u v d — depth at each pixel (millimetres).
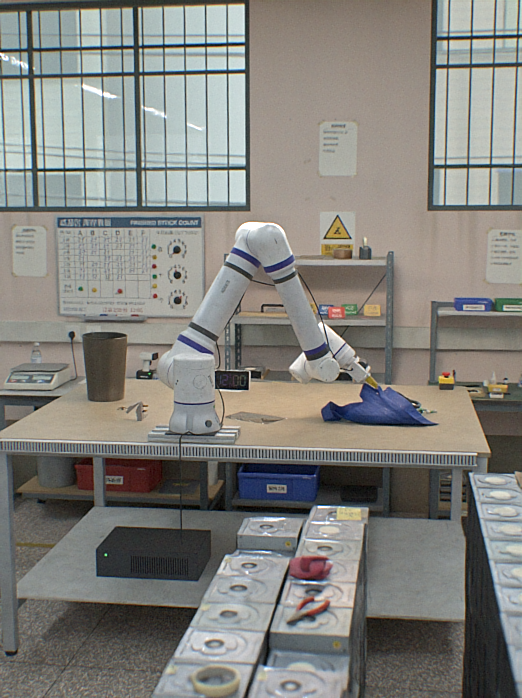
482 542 2443
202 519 4878
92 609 4376
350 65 5412
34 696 3604
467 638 2918
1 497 3833
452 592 3951
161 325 5741
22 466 6048
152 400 4491
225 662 1959
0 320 5936
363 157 5473
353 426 3952
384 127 5433
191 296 5724
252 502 5436
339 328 5587
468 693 2882
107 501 5967
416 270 5520
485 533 2457
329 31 5402
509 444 5578
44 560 4324
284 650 2097
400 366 5612
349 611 2194
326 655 2072
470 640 2784
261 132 5538
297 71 5459
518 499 2746
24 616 4304
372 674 3762
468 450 3561
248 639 2055
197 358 3662
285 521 2817
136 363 5846
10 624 3908
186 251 5689
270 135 5533
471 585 2839
